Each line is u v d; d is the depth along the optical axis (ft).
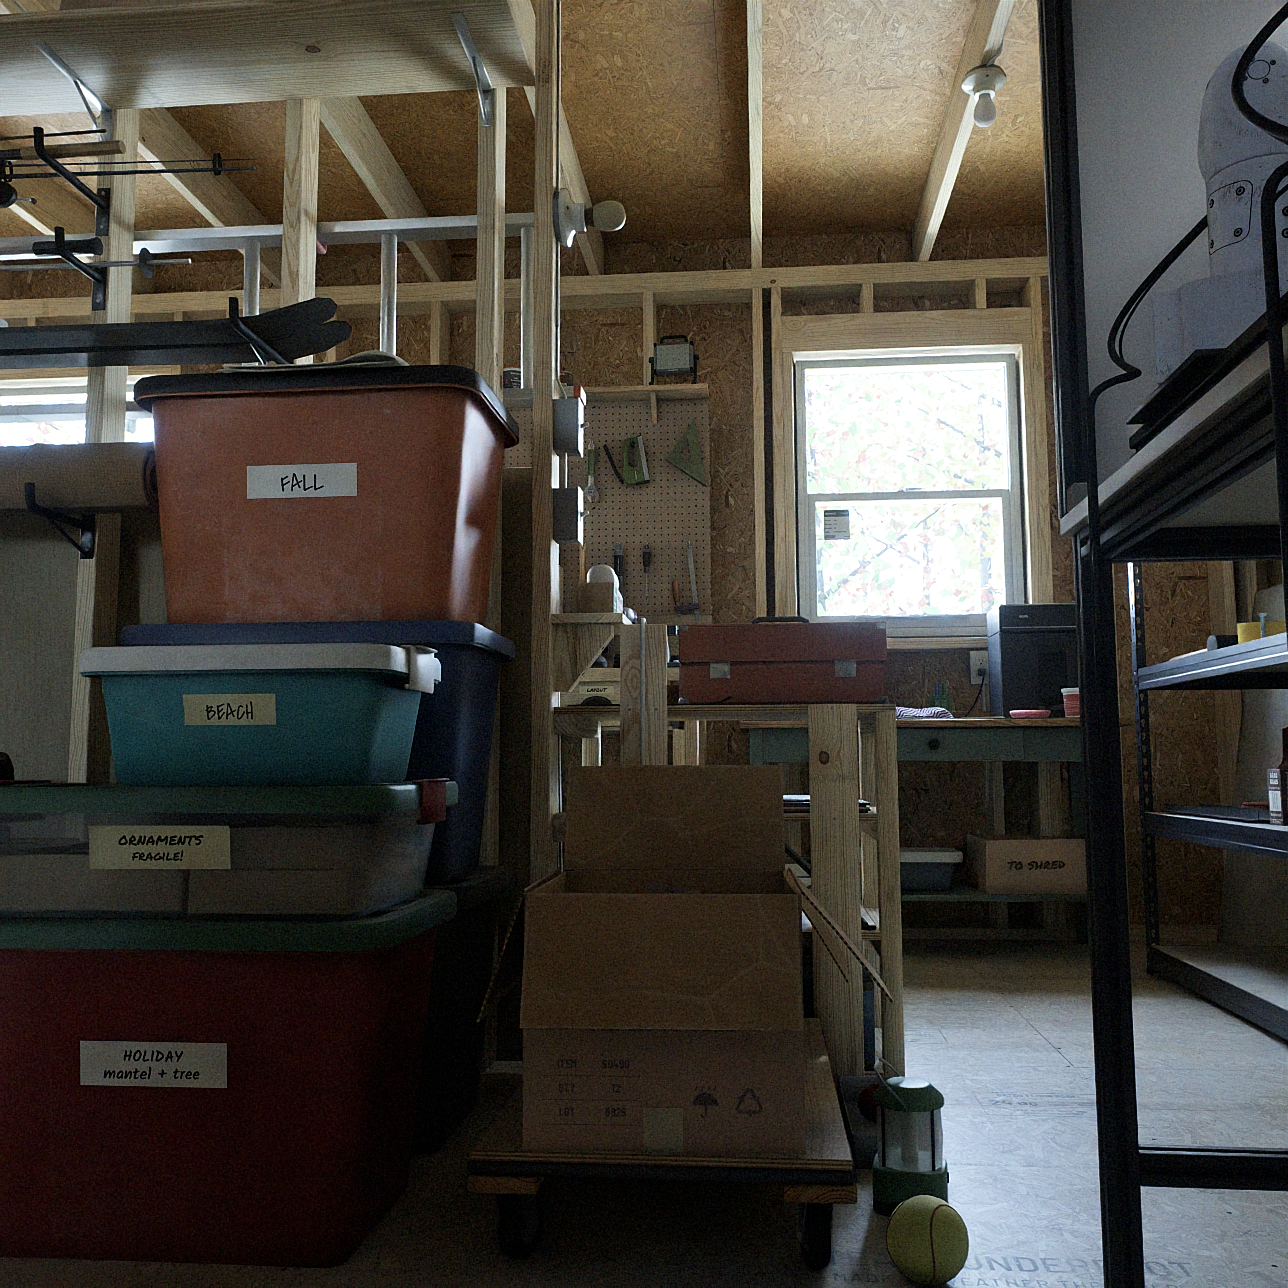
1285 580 1.931
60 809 4.758
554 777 7.494
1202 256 4.309
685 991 4.480
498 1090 7.156
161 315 15.088
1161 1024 8.956
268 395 6.419
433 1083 6.040
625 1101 4.581
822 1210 4.660
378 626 6.140
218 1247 4.736
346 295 14.762
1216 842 9.416
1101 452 4.275
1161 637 13.858
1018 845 12.060
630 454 14.125
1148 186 4.358
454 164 12.990
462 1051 6.481
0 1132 4.806
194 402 6.461
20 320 15.239
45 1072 4.807
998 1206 5.312
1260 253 3.026
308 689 4.935
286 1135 4.696
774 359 14.168
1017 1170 5.777
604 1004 4.479
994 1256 4.776
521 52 7.445
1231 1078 7.430
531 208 14.028
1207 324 3.015
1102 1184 3.952
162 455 6.486
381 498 6.364
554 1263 4.726
